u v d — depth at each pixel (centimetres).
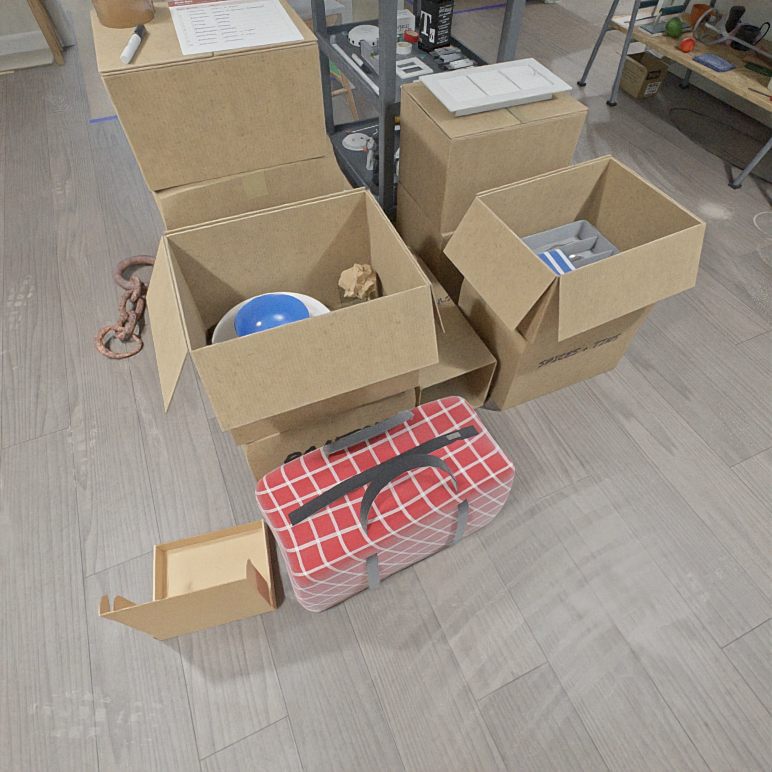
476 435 101.4
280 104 94.7
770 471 130.7
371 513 89.0
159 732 96.8
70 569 114.9
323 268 111.8
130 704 99.4
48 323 160.7
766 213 198.0
